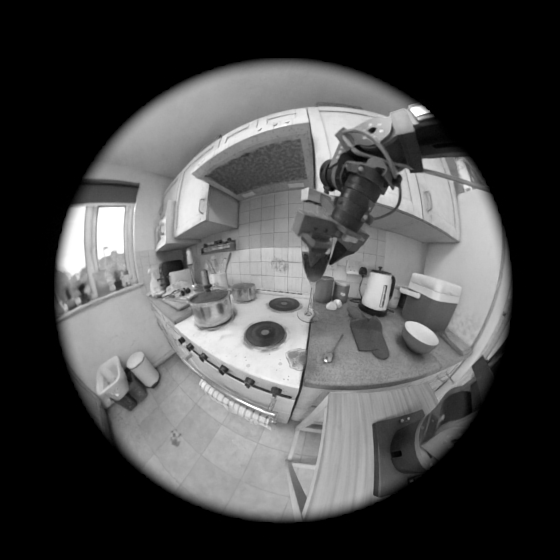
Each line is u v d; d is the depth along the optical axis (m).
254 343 0.315
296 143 0.189
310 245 0.153
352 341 0.292
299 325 0.427
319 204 0.175
